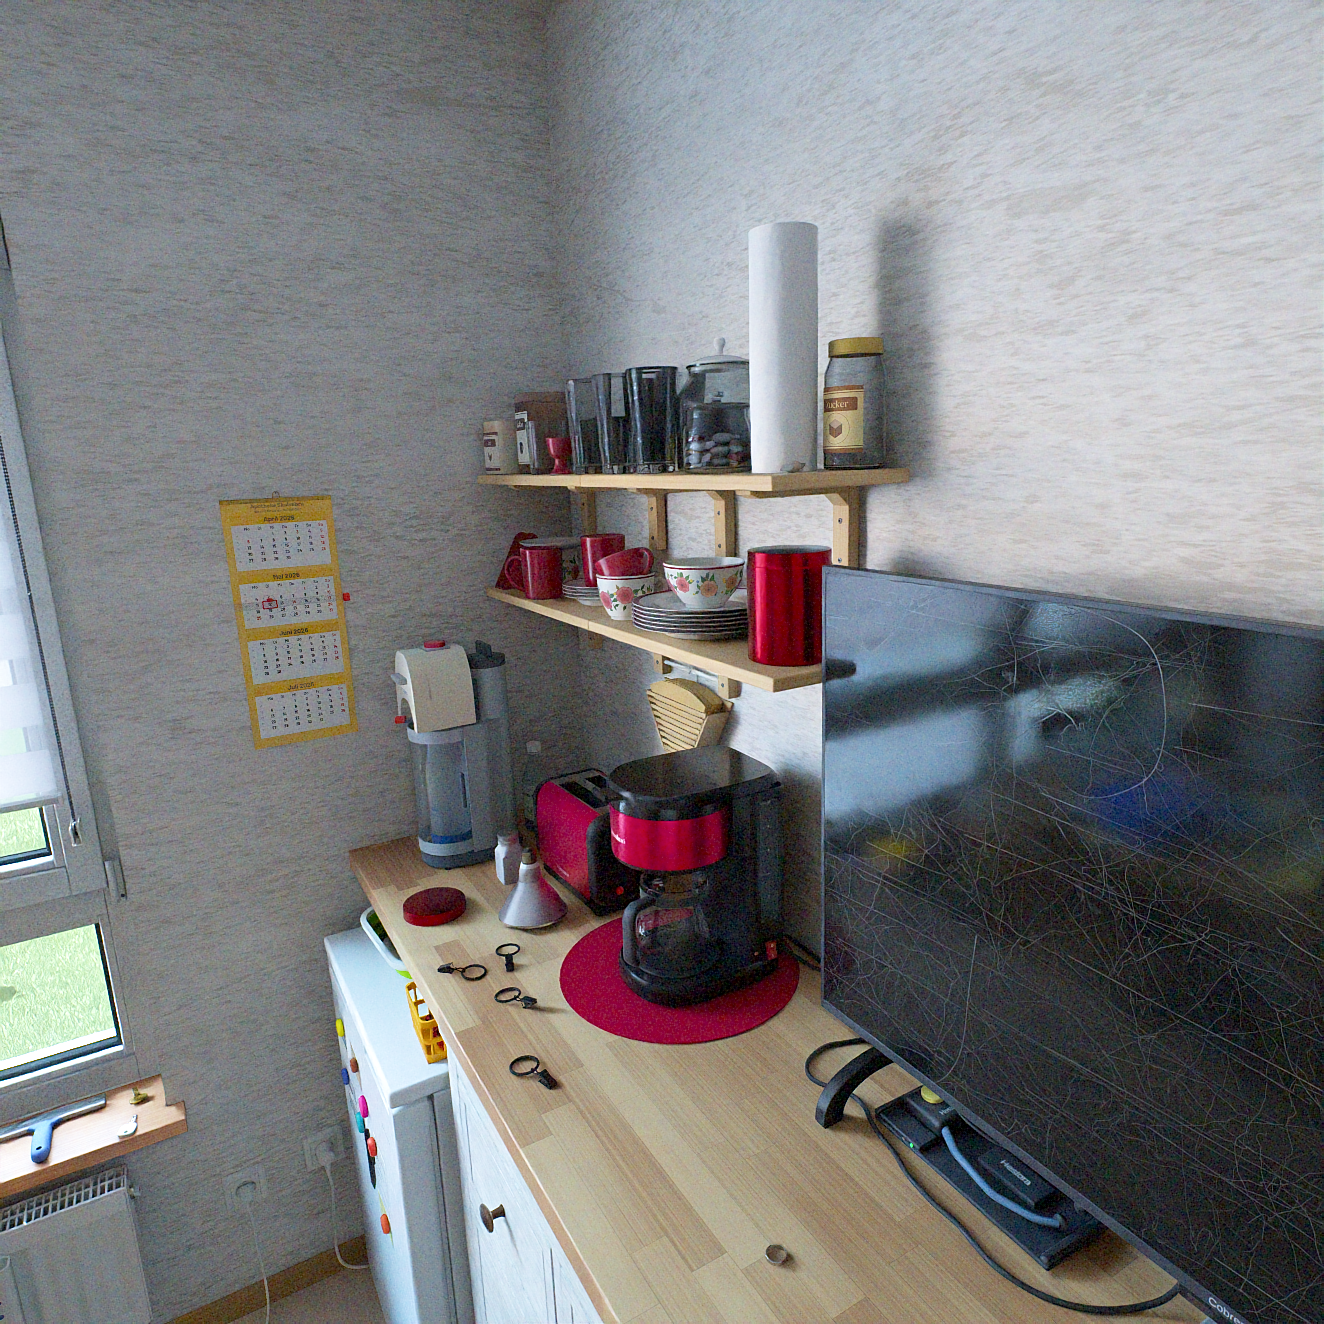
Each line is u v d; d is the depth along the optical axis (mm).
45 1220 1585
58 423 1473
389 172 1661
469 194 1741
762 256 1043
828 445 1082
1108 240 838
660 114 1448
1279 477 741
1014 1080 891
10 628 1544
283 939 1810
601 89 1598
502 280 1803
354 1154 1878
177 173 1496
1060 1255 852
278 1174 1892
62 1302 1624
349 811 1833
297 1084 1879
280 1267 1931
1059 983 827
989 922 890
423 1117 1365
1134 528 856
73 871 1686
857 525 1180
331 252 1635
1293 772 627
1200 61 748
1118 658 729
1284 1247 680
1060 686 780
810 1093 1097
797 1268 863
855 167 1099
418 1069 1381
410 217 1694
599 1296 850
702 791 1211
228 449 1606
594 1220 926
